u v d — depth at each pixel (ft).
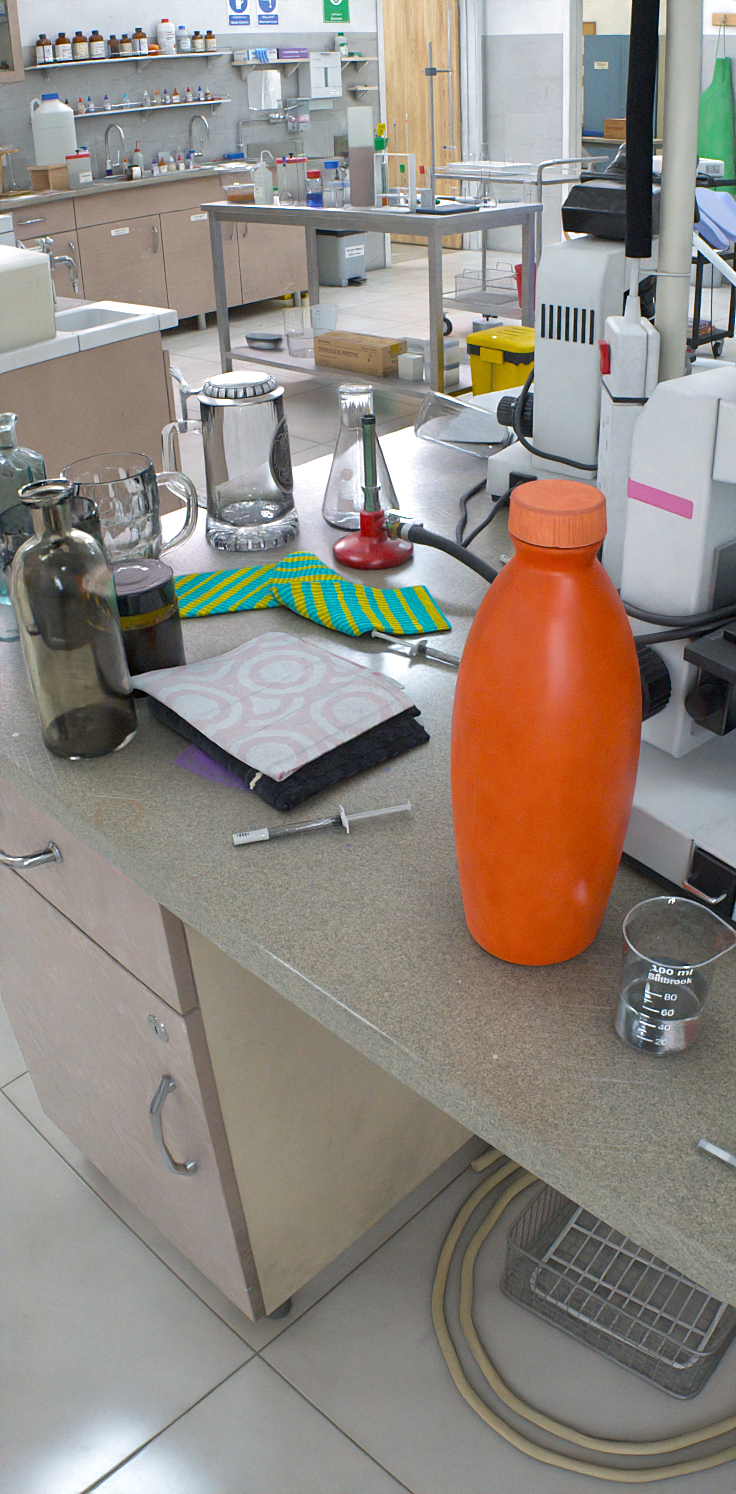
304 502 4.060
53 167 16.483
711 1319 4.042
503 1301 4.196
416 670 2.977
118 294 17.744
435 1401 3.835
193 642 3.163
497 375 12.449
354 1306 4.209
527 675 1.684
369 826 2.414
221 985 2.909
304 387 15.620
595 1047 1.859
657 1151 1.665
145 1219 4.587
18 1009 4.144
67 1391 3.879
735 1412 3.687
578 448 3.629
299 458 12.902
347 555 3.545
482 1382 3.893
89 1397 3.860
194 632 3.216
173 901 2.303
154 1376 3.946
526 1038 1.886
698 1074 1.792
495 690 1.722
